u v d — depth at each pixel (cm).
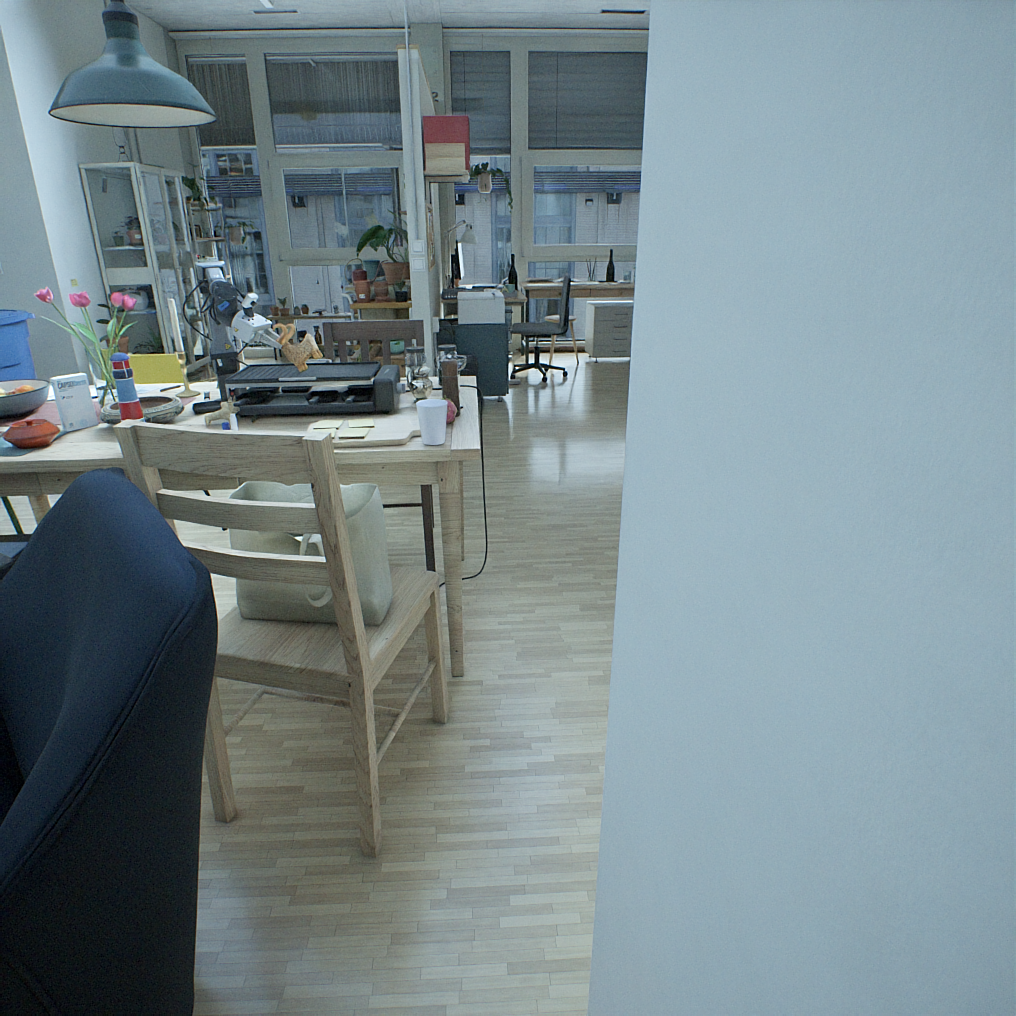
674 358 31.5
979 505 12.5
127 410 162.4
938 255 13.4
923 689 14.3
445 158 417.9
